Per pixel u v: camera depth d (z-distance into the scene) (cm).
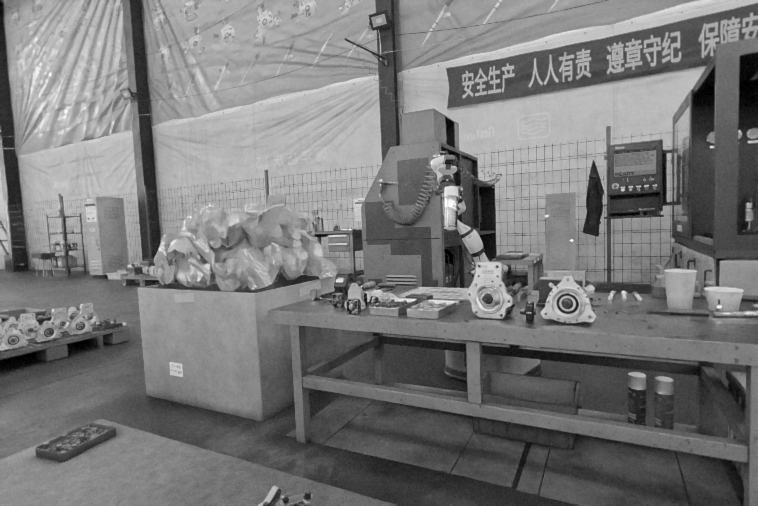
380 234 407.3
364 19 702.3
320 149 764.2
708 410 172.2
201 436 190.6
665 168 474.7
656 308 154.4
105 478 133.7
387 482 150.8
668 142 530.4
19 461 146.1
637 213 489.1
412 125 384.8
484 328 140.4
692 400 205.8
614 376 240.5
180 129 927.5
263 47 799.6
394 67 682.0
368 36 702.7
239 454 173.9
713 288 151.7
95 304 574.4
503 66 603.8
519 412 138.4
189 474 133.8
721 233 280.7
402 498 141.7
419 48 665.2
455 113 649.3
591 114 566.3
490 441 174.5
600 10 549.5
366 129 720.0
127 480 132.0
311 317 172.6
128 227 1038.3
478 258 251.1
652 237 546.4
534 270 485.7
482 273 150.8
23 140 1215.2
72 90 1089.1
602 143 563.5
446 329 146.5
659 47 520.4
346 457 168.3
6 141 1231.4
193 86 889.9
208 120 887.0
